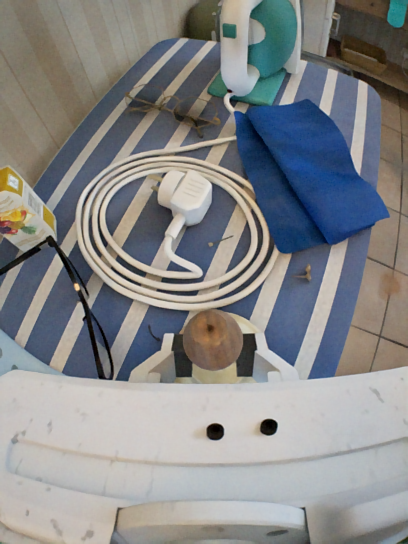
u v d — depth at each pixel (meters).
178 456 0.088
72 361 0.268
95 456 0.088
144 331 0.271
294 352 0.253
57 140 0.399
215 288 0.278
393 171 1.304
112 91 0.388
